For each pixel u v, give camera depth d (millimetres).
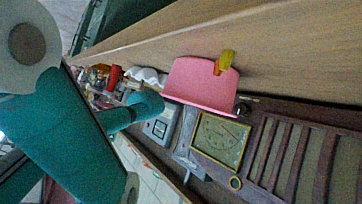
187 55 291
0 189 58
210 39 202
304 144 305
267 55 195
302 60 182
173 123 1058
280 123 344
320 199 285
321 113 306
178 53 295
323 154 289
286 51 172
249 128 387
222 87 269
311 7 111
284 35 146
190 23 192
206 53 253
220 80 268
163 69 493
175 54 307
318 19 120
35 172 70
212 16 165
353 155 279
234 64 264
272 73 249
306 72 209
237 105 411
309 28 130
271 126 356
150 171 1539
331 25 124
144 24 308
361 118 284
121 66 728
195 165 806
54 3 3236
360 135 275
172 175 946
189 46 246
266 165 344
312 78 223
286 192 308
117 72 721
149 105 146
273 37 155
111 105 713
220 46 213
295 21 126
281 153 325
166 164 1040
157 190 1394
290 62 194
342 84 222
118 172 50
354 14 114
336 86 232
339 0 105
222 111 259
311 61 179
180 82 282
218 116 457
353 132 278
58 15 3916
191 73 276
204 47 232
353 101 281
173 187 836
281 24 133
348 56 159
